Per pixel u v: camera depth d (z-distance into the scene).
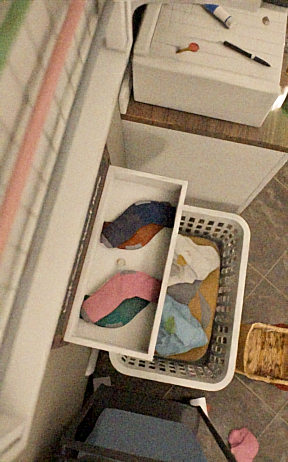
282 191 1.767
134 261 0.922
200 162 1.205
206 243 1.599
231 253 1.531
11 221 0.345
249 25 0.912
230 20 0.887
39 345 0.525
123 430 1.055
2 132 0.364
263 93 0.858
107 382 1.481
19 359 0.521
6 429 0.442
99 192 0.871
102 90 0.624
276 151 1.034
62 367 0.963
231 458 0.863
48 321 0.533
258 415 1.528
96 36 0.511
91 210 0.821
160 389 1.554
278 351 1.587
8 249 0.438
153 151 1.203
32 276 0.437
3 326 0.472
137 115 1.015
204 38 0.901
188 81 0.883
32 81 0.406
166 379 1.301
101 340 0.876
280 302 1.641
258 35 0.905
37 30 0.387
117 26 0.585
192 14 0.920
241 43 0.899
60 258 0.555
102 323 0.877
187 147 1.126
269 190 1.768
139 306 0.887
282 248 1.700
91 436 0.959
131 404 1.430
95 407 1.429
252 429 1.515
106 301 0.875
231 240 1.564
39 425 0.831
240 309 1.360
